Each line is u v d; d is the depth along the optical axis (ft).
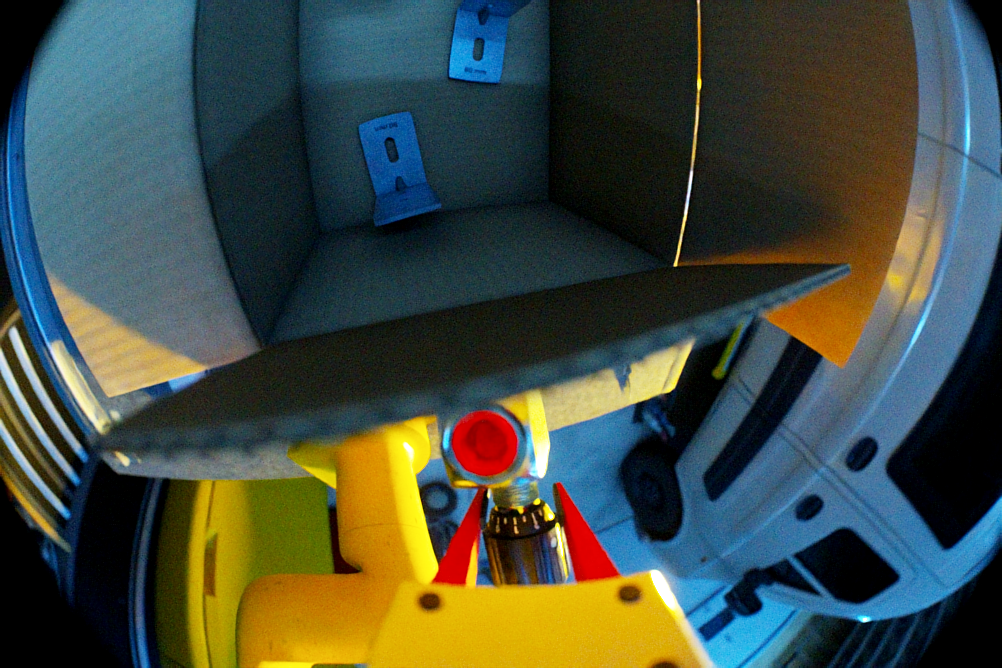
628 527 12.255
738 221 0.436
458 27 0.667
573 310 0.264
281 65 0.458
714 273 0.354
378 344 0.248
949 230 1.326
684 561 5.810
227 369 0.222
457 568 0.286
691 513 5.826
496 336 0.211
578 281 0.538
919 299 1.873
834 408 3.126
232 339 0.335
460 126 0.828
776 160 0.346
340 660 0.356
